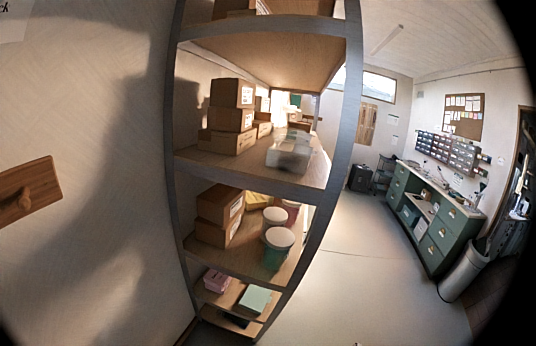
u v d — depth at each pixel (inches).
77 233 8.19
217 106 19.48
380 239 63.18
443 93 50.15
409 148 95.31
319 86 37.94
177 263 22.33
